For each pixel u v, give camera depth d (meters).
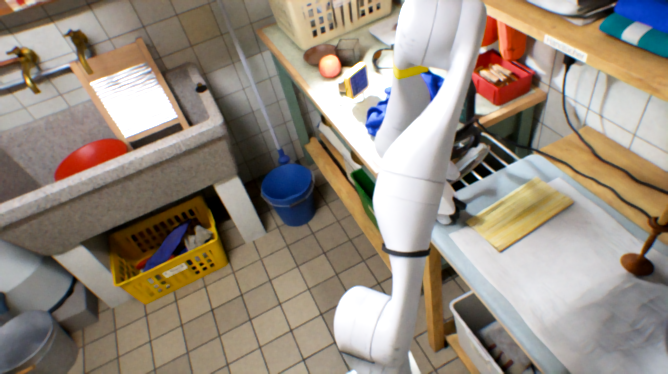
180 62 2.114
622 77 0.763
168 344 2.054
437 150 0.572
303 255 2.256
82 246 1.957
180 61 2.111
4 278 1.916
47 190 1.622
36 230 1.733
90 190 1.691
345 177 2.592
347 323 0.615
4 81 1.871
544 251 1.039
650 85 0.725
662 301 0.917
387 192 0.588
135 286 2.241
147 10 1.925
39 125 1.976
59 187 1.626
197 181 1.950
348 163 2.176
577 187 1.149
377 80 1.652
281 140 2.635
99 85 1.949
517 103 1.417
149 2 1.910
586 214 1.087
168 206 2.584
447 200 1.014
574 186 1.153
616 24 0.789
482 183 1.216
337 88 1.665
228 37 2.137
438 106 0.579
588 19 0.866
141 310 2.212
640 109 1.160
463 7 0.554
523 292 0.979
